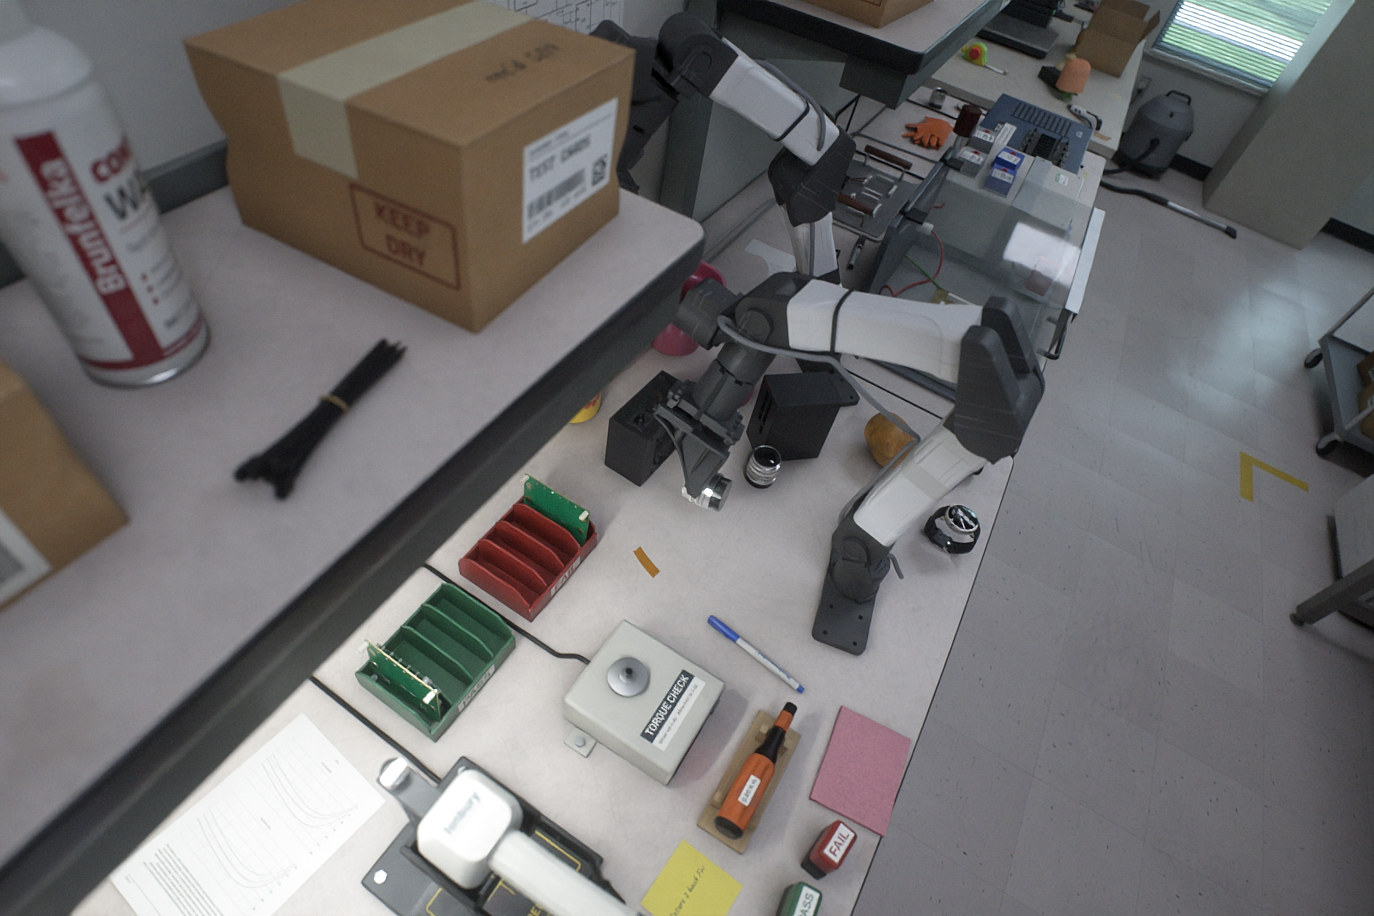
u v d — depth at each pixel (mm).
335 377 381
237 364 377
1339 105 3494
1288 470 2626
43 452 257
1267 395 2938
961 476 710
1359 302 2893
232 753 325
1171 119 4020
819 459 1095
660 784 753
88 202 287
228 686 281
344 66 368
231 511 319
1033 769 1723
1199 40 3989
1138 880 1573
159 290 335
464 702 765
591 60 414
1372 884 1624
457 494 403
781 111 822
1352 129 3522
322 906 635
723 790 750
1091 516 2318
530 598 873
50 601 278
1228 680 1965
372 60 377
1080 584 2125
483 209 367
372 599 375
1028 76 2488
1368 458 2755
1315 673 2020
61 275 301
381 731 741
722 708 819
